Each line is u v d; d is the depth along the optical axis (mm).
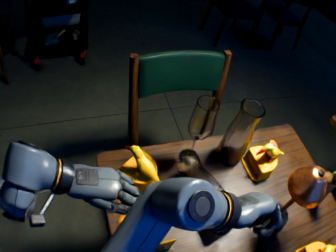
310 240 617
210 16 3204
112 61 2223
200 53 944
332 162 1855
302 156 827
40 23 2216
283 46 3045
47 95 1840
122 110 1860
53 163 401
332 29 4288
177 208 316
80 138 1640
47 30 2135
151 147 757
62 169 409
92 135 1673
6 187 346
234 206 365
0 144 1480
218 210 343
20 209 351
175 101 2006
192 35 2752
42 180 380
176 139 1765
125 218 372
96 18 2736
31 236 1154
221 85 1049
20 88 1844
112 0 3139
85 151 1583
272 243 606
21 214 356
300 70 2720
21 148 360
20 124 1620
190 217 319
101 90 1962
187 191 325
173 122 1861
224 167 750
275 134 874
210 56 955
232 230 621
